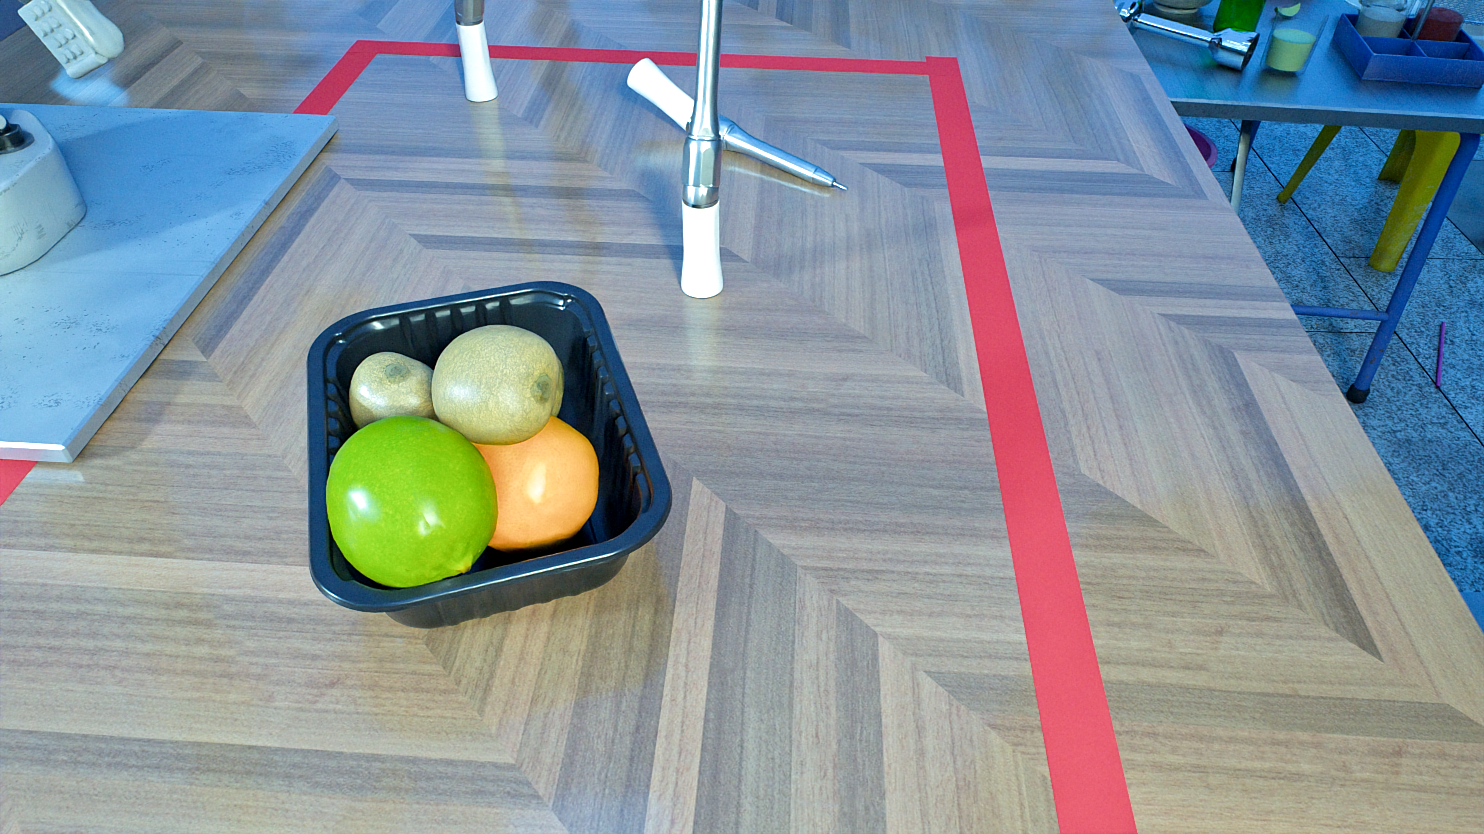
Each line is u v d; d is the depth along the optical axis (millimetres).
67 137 680
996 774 353
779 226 624
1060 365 524
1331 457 473
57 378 491
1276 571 422
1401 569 423
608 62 809
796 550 429
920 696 376
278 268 586
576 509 403
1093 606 408
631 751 359
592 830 337
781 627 399
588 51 825
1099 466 468
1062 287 577
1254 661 388
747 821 340
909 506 448
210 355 525
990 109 750
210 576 416
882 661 387
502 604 391
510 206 640
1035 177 673
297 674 381
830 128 725
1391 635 398
